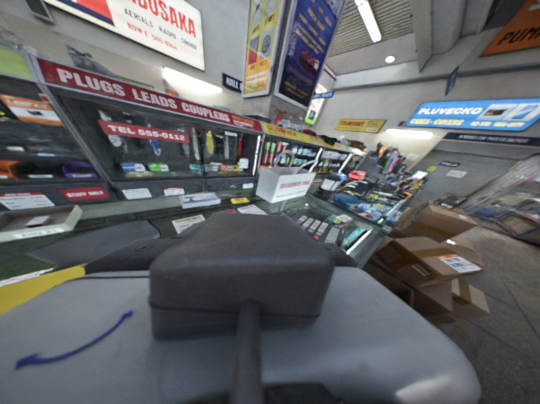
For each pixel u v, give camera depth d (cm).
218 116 111.9
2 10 184.9
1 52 55.9
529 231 256.1
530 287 143.6
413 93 413.7
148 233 22.2
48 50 217.5
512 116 310.3
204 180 136.3
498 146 302.9
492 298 120.8
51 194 83.6
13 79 57.0
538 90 285.9
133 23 239.6
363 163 112.6
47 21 204.0
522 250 225.4
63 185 84.0
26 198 79.0
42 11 194.0
